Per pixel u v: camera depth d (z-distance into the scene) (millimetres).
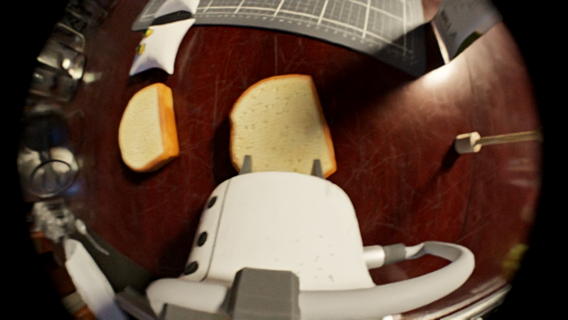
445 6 96
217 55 165
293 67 157
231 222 57
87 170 188
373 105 149
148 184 170
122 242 175
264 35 161
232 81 162
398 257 64
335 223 60
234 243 51
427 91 142
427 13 141
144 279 168
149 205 169
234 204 63
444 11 102
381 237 144
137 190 172
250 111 136
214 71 165
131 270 171
